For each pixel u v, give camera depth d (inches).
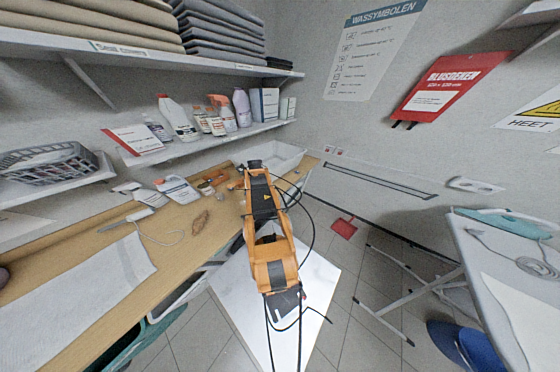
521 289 17.41
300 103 37.75
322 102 33.91
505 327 14.63
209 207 28.02
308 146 46.97
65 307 15.14
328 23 23.97
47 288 16.55
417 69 21.46
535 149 19.88
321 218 58.59
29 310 14.93
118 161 22.08
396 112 25.46
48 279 17.44
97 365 22.46
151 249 20.71
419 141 27.46
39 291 16.30
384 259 44.60
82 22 9.44
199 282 28.71
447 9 16.89
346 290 37.74
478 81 18.16
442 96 20.86
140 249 20.56
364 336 30.75
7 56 11.56
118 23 10.41
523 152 20.70
